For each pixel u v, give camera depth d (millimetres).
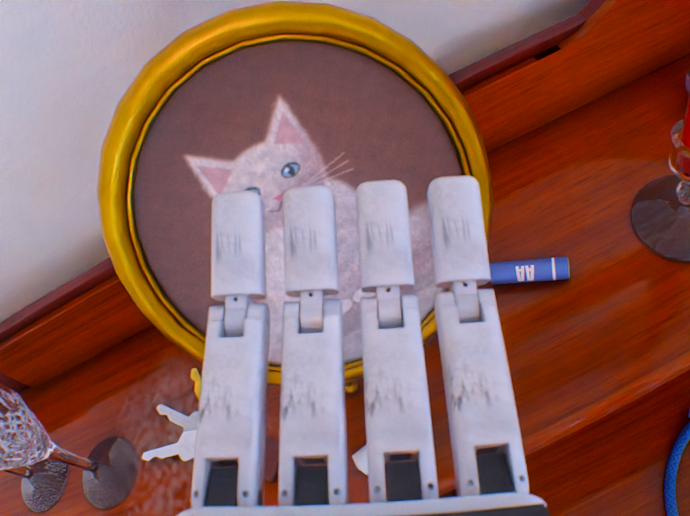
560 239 338
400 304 134
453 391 120
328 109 218
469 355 124
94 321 397
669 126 353
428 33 373
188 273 241
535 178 371
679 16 350
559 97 377
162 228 223
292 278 135
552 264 315
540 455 560
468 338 126
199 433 117
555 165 370
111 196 200
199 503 108
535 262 319
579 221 340
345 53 207
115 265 220
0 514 373
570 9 391
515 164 383
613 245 322
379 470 110
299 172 231
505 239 352
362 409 323
